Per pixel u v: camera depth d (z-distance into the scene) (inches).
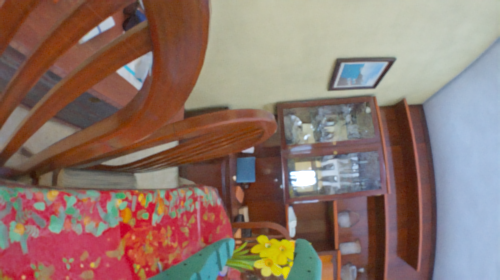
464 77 45.89
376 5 29.49
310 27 36.86
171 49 4.36
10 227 4.00
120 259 10.69
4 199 4.02
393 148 74.35
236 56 45.78
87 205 9.07
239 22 35.11
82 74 4.13
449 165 58.79
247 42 41.10
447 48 37.35
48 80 14.81
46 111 4.50
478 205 41.26
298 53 45.50
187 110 75.49
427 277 60.02
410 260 60.91
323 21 35.04
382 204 64.41
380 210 66.02
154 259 14.22
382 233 63.04
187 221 20.76
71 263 6.90
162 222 16.39
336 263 58.35
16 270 3.53
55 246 6.26
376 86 59.12
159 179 59.44
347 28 36.52
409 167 67.48
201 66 5.31
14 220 4.31
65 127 28.64
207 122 13.78
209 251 3.43
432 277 59.01
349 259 69.22
